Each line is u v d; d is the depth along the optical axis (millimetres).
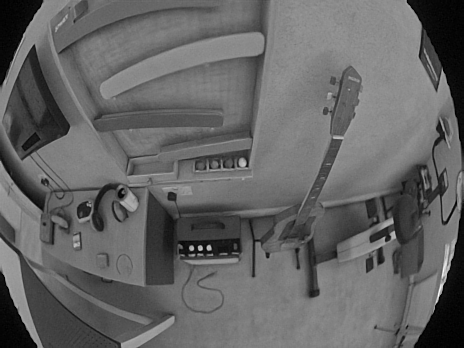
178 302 1083
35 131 287
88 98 351
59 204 760
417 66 176
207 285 1136
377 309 885
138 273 652
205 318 1042
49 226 647
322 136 613
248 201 1101
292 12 261
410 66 214
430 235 611
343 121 417
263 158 724
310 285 1102
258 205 1173
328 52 330
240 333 993
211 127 464
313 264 1102
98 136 426
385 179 1020
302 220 769
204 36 304
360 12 191
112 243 696
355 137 609
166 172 597
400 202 392
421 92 262
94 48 254
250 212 1241
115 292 1073
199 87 415
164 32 282
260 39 269
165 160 570
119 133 511
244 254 1217
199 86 413
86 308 961
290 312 1035
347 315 949
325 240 1225
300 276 1135
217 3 209
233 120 520
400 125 496
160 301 1079
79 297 990
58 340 214
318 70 382
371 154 716
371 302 941
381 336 688
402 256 1012
